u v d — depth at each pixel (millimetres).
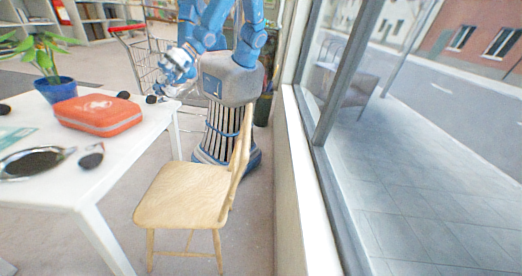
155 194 857
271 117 2600
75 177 546
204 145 1487
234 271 1028
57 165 571
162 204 824
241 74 1065
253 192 1490
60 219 1112
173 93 896
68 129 711
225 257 1078
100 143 663
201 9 845
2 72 2488
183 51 688
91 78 2757
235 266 1049
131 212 1211
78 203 488
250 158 1557
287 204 978
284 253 893
